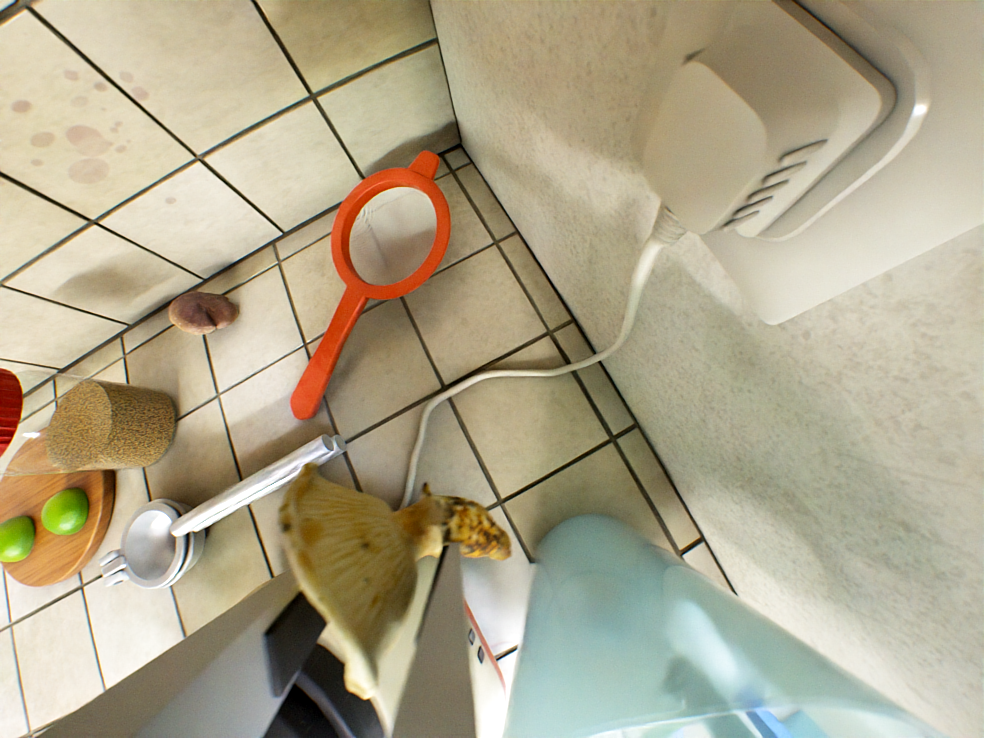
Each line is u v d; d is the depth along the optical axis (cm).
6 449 17.8
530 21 13.4
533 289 30.9
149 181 22.7
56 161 18.4
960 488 6.8
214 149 23.7
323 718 11.6
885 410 7.8
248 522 27.2
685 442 21.0
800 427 11.0
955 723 9.3
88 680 24.3
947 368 6.1
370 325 30.9
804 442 11.2
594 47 11.0
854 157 5.4
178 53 17.7
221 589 25.9
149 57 17.1
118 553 23.4
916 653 9.9
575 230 20.9
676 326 15.7
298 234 34.0
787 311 8.7
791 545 14.6
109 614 25.6
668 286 14.8
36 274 23.1
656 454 27.1
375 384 29.6
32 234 20.8
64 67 15.3
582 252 21.7
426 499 9.4
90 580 26.6
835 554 11.9
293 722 10.7
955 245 5.2
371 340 30.6
